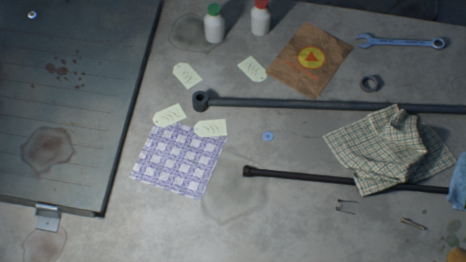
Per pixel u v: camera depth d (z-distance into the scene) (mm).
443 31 2613
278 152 2402
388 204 2319
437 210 2308
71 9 2601
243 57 2565
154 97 2495
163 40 2598
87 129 2386
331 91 2503
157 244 2264
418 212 2306
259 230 2283
